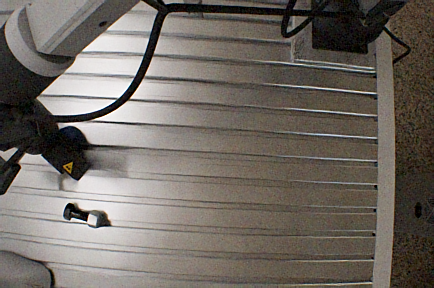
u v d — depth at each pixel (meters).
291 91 0.547
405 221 1.144
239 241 0.504
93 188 0.502
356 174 0.525
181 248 0.499
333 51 0.528
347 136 0.532
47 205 0.495
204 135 0.519
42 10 0.222
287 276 0.501
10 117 0.267
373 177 0.526
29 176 0.498
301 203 0.515
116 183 0.504
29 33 0.227
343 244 0.511
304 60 0.524
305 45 0.526
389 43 0.557
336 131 0.531
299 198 0.516
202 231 0.515
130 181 0.506
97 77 0.533
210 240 0.502
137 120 0.517
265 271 0.501
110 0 0.205
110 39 0.529
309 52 0.525
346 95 0.551
